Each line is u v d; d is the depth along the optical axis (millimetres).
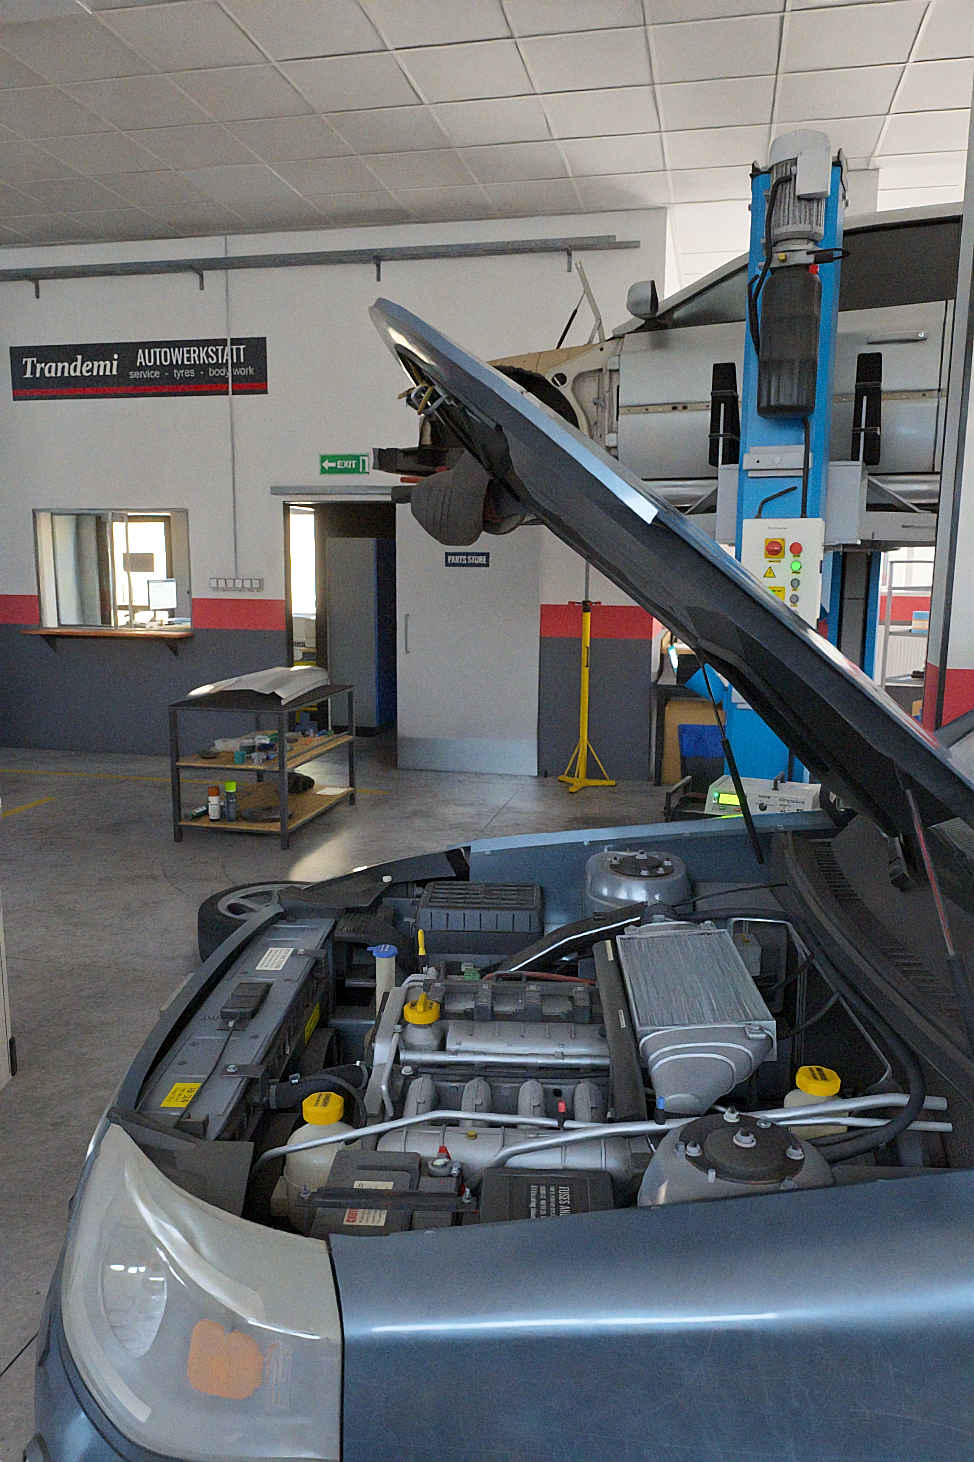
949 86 5231
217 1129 1464
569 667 7731
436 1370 987
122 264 7769
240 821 5995
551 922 2561
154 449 8152
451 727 7952
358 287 7606
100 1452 1146
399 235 7482
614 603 7583
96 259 7999
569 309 7315
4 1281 2357
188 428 8064
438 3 4493
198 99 5458
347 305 7644
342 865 5567
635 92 5329
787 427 3502
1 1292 2322
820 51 4884
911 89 5269
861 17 4577
